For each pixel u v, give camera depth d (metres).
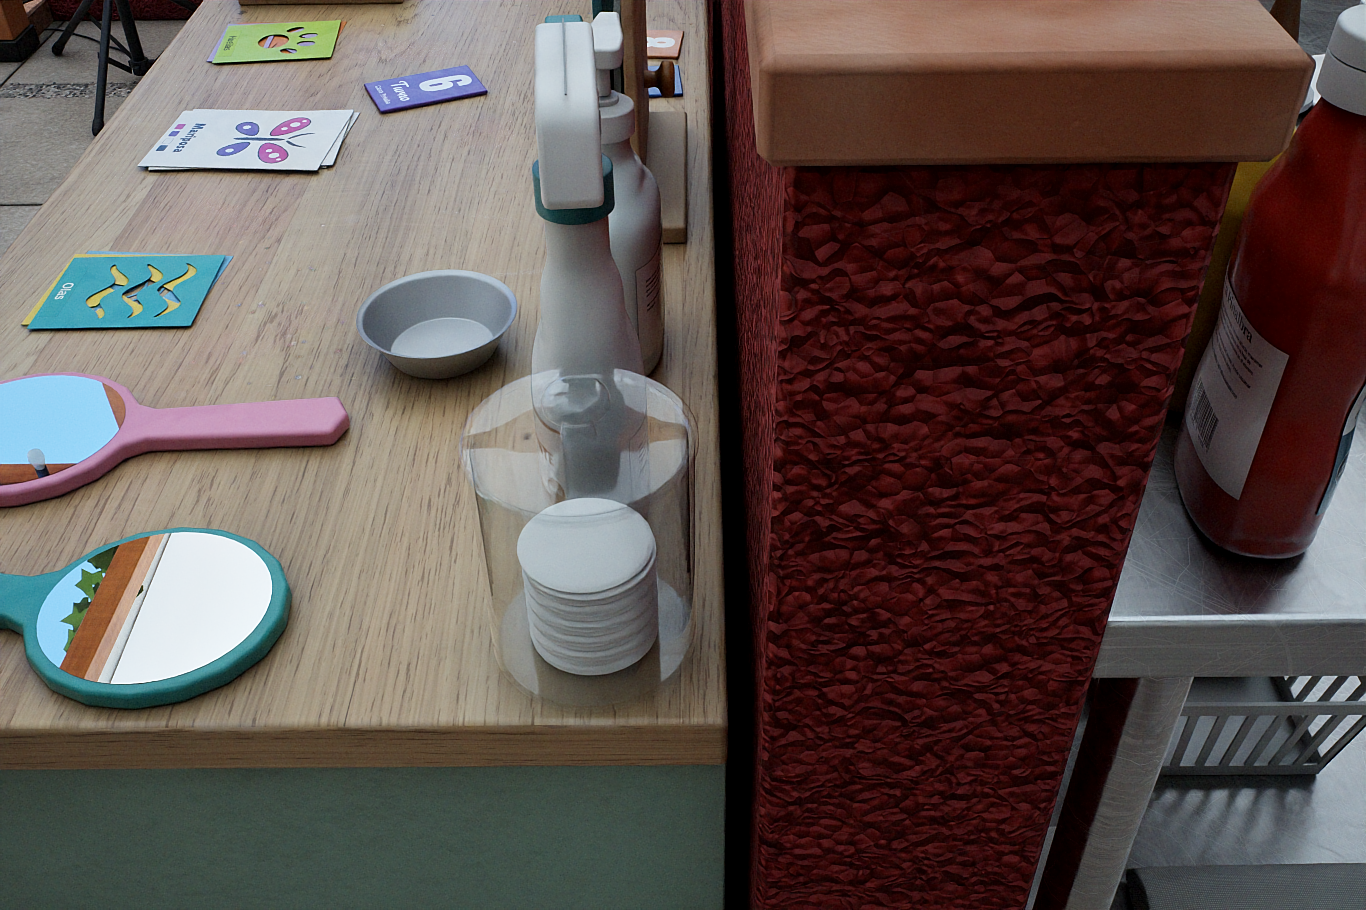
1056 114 0.320
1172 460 0.565
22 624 0.564
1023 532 0.421
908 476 0.406
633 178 0.656
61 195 0.888
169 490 0.648
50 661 0.547
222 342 0.748
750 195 0.565
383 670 0.555
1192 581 0.508
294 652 0.564
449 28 1.112
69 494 0.646
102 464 0.652
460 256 0.820
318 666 0.558
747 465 0.626
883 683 0.469
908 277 0.359
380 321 0.737
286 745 0.540
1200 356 0.566
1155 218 0.347
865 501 0.412
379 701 0.542
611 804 0.600
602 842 0.620
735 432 0.825
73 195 0.887
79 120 2.820
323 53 1.067
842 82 0.314
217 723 0.535
